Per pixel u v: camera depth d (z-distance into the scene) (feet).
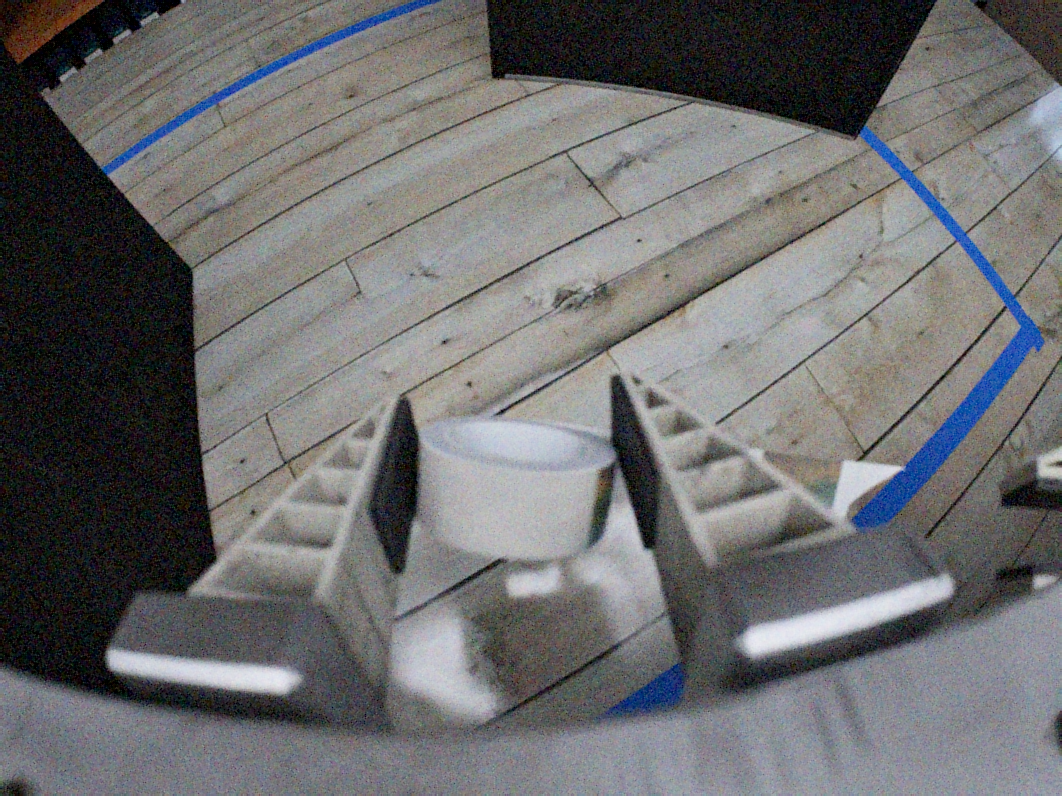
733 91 1.116
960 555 0.820
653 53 1.061
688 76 1.104
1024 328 0.988
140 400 0.714
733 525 0.215
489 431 0.361
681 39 1.009
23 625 0.347
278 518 0.239
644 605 0.811
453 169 1.095
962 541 0.829
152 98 1.248
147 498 0.666
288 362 0.947
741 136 1.143
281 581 0.222
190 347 0.931
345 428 0.906
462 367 0.944
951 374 0.945
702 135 1.139
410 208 1.060
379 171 1.097
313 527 0.243
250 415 0.912
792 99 1.091
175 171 1.127
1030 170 1.192
